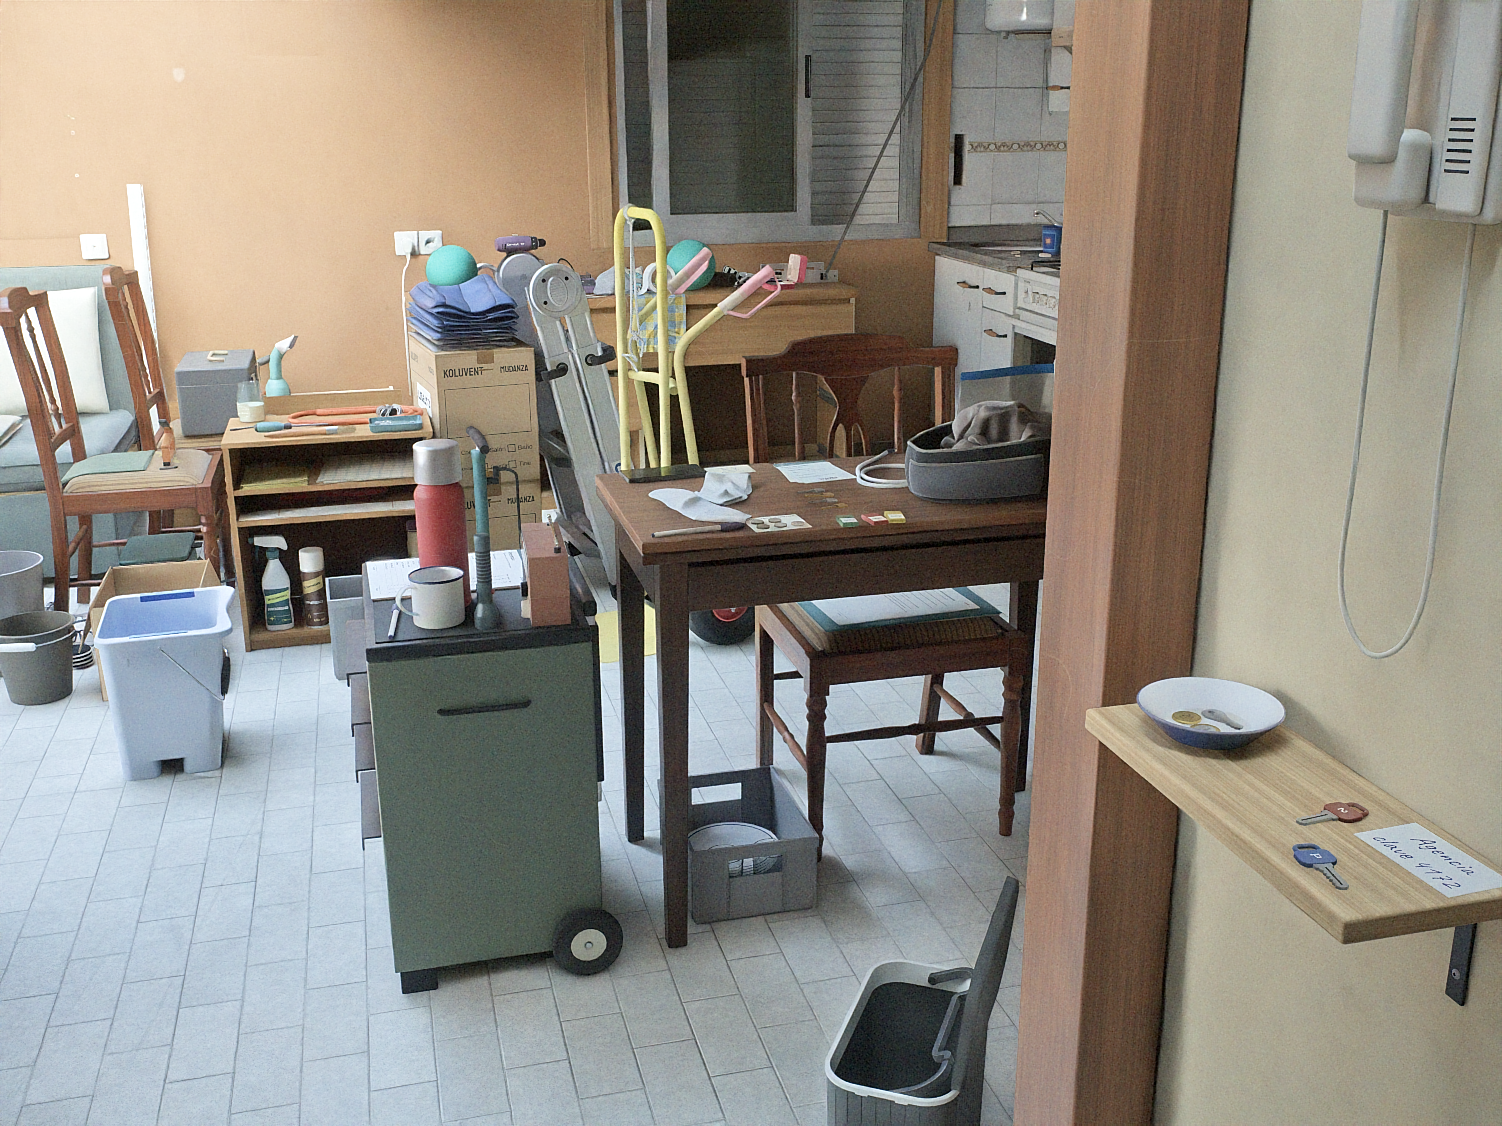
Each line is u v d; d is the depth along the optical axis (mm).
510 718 2346
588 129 5405
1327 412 1059
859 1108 1839
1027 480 2505
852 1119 1848
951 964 2517
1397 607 1003
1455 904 886
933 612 2849
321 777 3235
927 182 5787
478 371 4083
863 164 5876
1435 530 945
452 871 2396
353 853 2905
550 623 2326
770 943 2584
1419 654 985
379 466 4081
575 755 2393
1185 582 1231
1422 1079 1017
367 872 2833
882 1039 2130
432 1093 2198
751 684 3734
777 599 2425
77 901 2737
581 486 4281
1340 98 1018
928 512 2480
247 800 3130
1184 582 1231
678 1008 2400
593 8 5290
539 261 4457
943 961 2526
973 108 5763
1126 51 1120
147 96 5019
